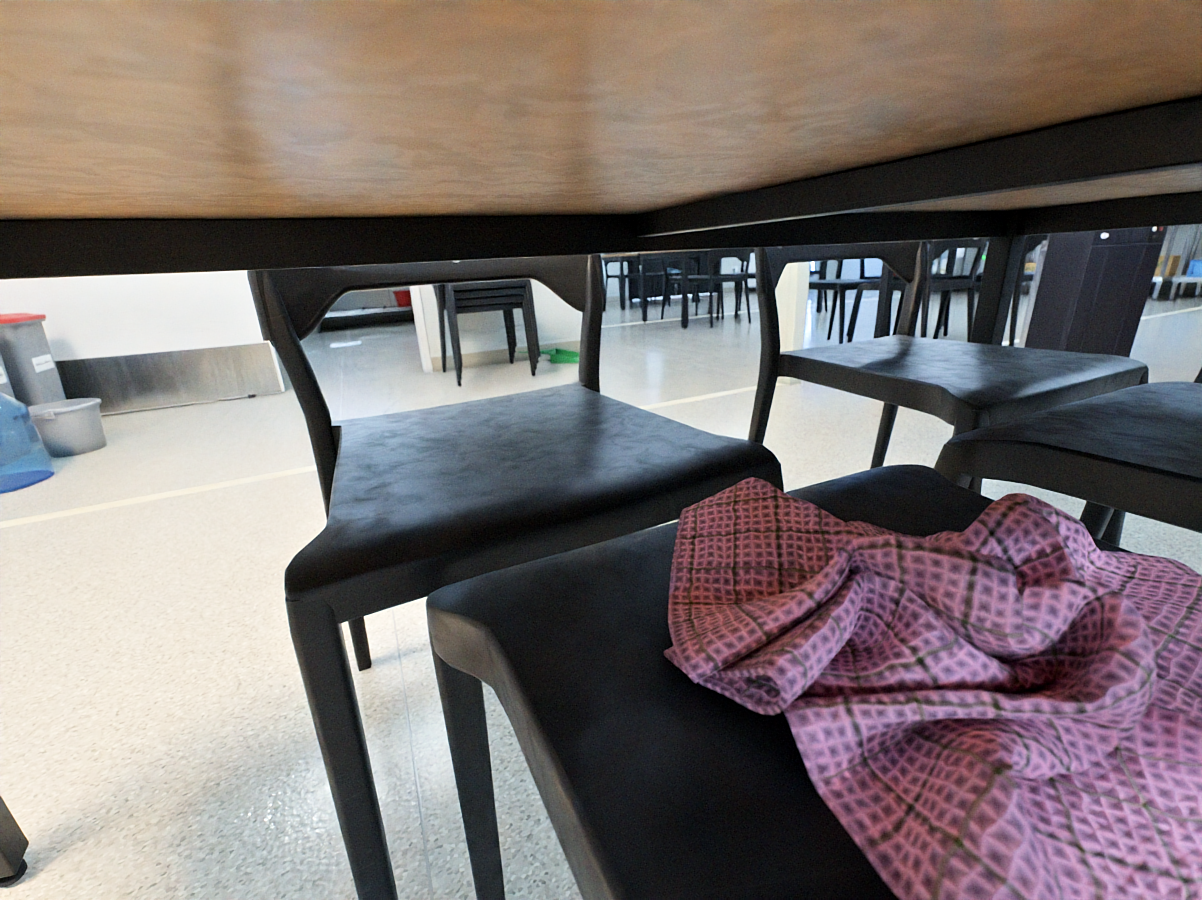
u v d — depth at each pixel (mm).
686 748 218
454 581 408
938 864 159
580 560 361
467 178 360
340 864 604
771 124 252
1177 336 3406
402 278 759
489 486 493
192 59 148
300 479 1754
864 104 226
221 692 864
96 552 1345
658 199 547
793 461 1691
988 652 226
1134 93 234
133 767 742
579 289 846
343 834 404
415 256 601
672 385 2777
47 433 2073
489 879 460
